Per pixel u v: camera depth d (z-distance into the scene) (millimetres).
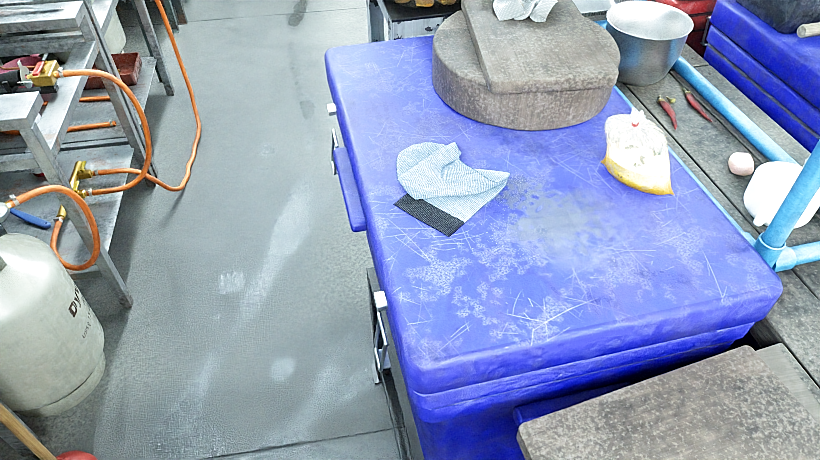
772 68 1189
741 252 736
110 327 1790
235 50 2941
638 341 694
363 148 885
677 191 815
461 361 635
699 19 1471
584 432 644
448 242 751
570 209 790
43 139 1411
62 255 1746
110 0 2007
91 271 1708
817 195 872
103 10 1956
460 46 945
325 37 3028
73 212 1549
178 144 2414
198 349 1734
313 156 2356
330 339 1757
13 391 1437
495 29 937
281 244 2025
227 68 2823
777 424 649
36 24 1675
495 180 800
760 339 795
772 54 1183
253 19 3168
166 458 1509
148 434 1554
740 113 1047
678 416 656
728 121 1067
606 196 809
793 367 726
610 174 841
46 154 1417
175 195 2200
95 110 2263
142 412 1597
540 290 696
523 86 840
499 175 805
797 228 891
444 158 823
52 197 1922
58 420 1582
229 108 2591
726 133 1056
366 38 3019
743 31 1246
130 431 1560
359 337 1761
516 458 959
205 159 2346
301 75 2776
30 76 1556
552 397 802
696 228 766
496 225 771
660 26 1179
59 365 1469
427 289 698
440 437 824
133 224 2095
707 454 626
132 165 2323
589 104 899
